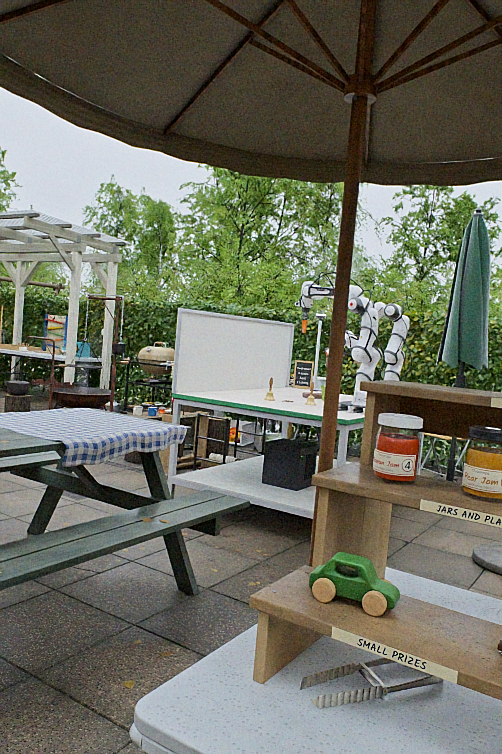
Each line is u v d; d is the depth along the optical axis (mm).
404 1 1947
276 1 1991
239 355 4858
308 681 866
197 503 2824
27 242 8701
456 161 2631
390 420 962
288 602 849
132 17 1928
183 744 730
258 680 866
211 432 5703
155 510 2653
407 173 2750
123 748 1787
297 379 6428
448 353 4919
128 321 9249
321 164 2811
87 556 2093
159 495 2976
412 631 793
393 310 4378
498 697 682
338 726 784
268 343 5224
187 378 4316
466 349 4857
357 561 857
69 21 1904
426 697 867
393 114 2477
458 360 5220
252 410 3863
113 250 8707
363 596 833
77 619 2541
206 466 5157
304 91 2375
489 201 27731
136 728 782
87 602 2703
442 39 2050
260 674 864
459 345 4891
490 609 1189
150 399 8631
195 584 2898
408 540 3980
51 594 2753
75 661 2225
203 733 747
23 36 1931
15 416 2982
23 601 2668
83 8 1865
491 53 2063
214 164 2713
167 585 2956
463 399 1012
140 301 8686
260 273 23427
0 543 3319
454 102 2308
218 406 4000
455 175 2636
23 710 1922
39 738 1799
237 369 4854
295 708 814
